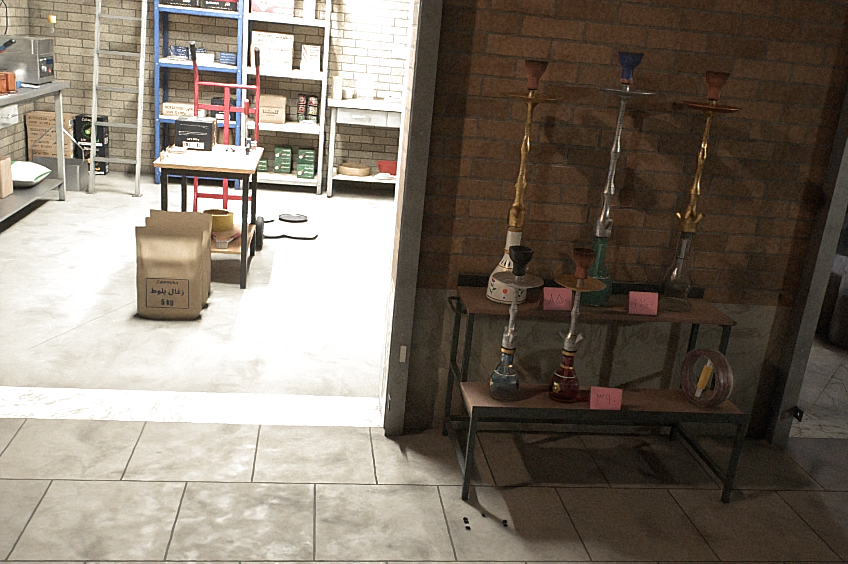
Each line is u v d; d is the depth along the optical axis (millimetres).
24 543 2201
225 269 4707
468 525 2476
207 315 3972
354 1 6927
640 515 2619
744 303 3060
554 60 2690
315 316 4099
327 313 4158
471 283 2860
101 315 3842
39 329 3613
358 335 3904
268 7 6545
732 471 2703
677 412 2600
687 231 2746
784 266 3033
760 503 2761
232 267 4757
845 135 2838
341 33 6994
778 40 2762
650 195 2879
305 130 6781
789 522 2663
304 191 7050
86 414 2915
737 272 3016
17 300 3926
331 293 4470
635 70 2734
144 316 3845
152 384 3194
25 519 2302
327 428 2982
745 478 2917
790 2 2727
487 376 3022
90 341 3539
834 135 2895
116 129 7011
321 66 7059
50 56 5514
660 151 2833
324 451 2821
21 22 6485
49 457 2622
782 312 3093
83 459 2629
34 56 5266
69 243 4913
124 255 4784
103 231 5237
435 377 2997
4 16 6128
